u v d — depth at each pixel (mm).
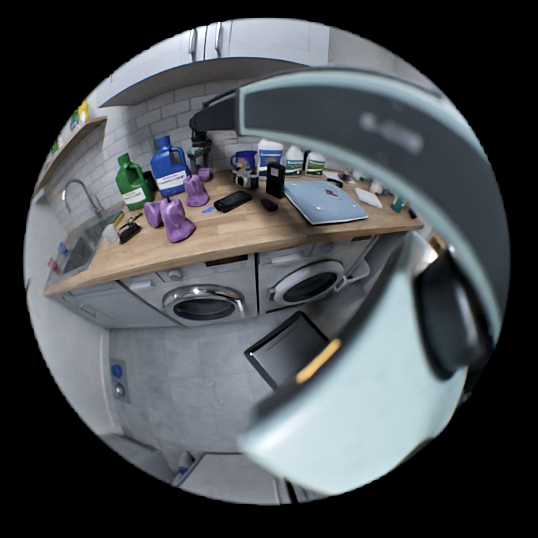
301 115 95
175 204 323
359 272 1267
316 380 78
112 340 807
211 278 571
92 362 438
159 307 669
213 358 928
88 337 526
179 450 322
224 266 525
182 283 548
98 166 342
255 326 1108
